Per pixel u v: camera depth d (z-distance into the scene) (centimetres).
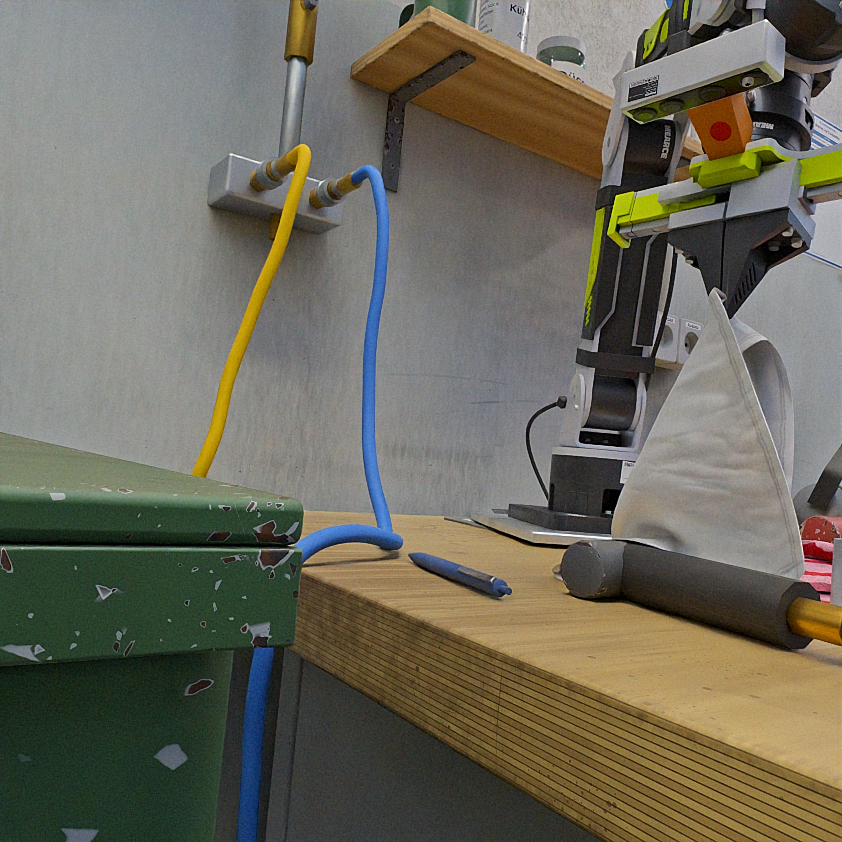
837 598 43.3
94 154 77.9
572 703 27.0
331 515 83.8
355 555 53.4
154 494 14.0
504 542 72.0
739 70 41.4
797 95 47.5
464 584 44.4
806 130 47.1
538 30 112.4
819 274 157.3
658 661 30.6
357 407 95.7
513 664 29.7
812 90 51.3
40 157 75.1
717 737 22.4
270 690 89.4
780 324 149.3
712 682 28.1
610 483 77.8
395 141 97.8
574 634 34.2
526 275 111.5
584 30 117.8
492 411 108.1
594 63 119.2
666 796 23.5
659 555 42.3
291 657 79.9
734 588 36.8
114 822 14.1
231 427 86.4
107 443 78.9
